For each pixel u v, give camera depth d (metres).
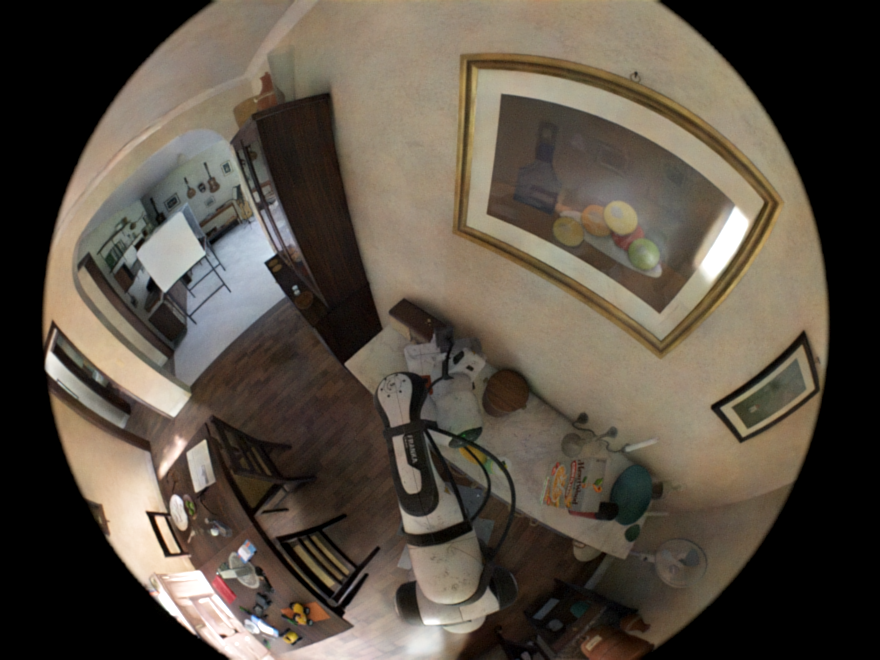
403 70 0.355
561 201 0.405
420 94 0.402
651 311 0.384
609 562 0.725
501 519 1.221
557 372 0.790
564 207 0.410
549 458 0.785
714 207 0.146
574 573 0.797
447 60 0.287
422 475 0.269
